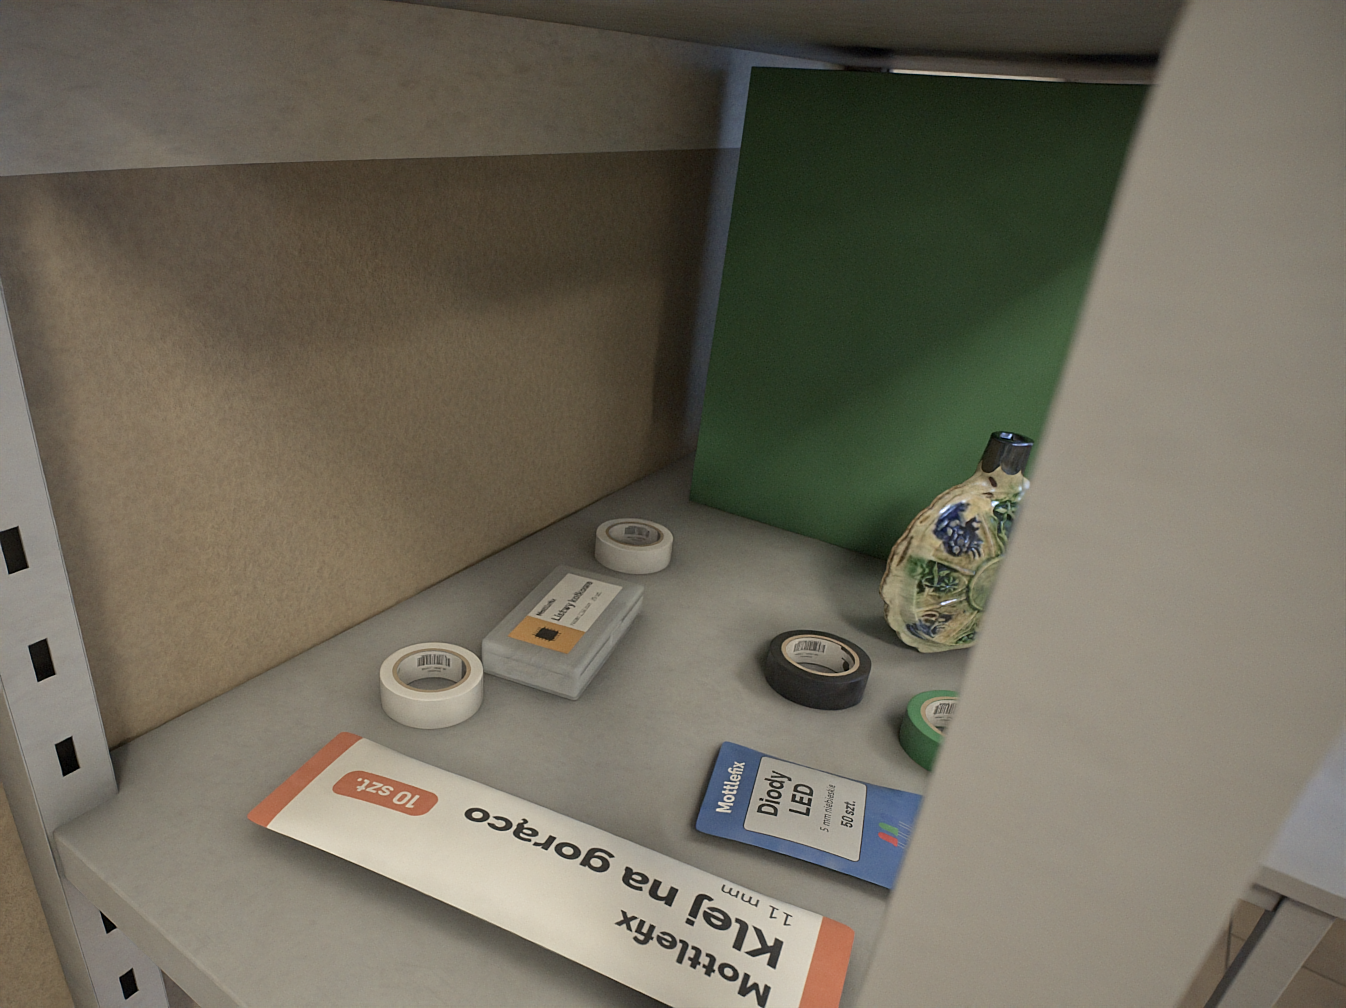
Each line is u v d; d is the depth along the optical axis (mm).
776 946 341
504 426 622
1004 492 498
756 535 700
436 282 525
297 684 499
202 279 408
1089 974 116
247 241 420
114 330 384
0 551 338
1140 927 109
